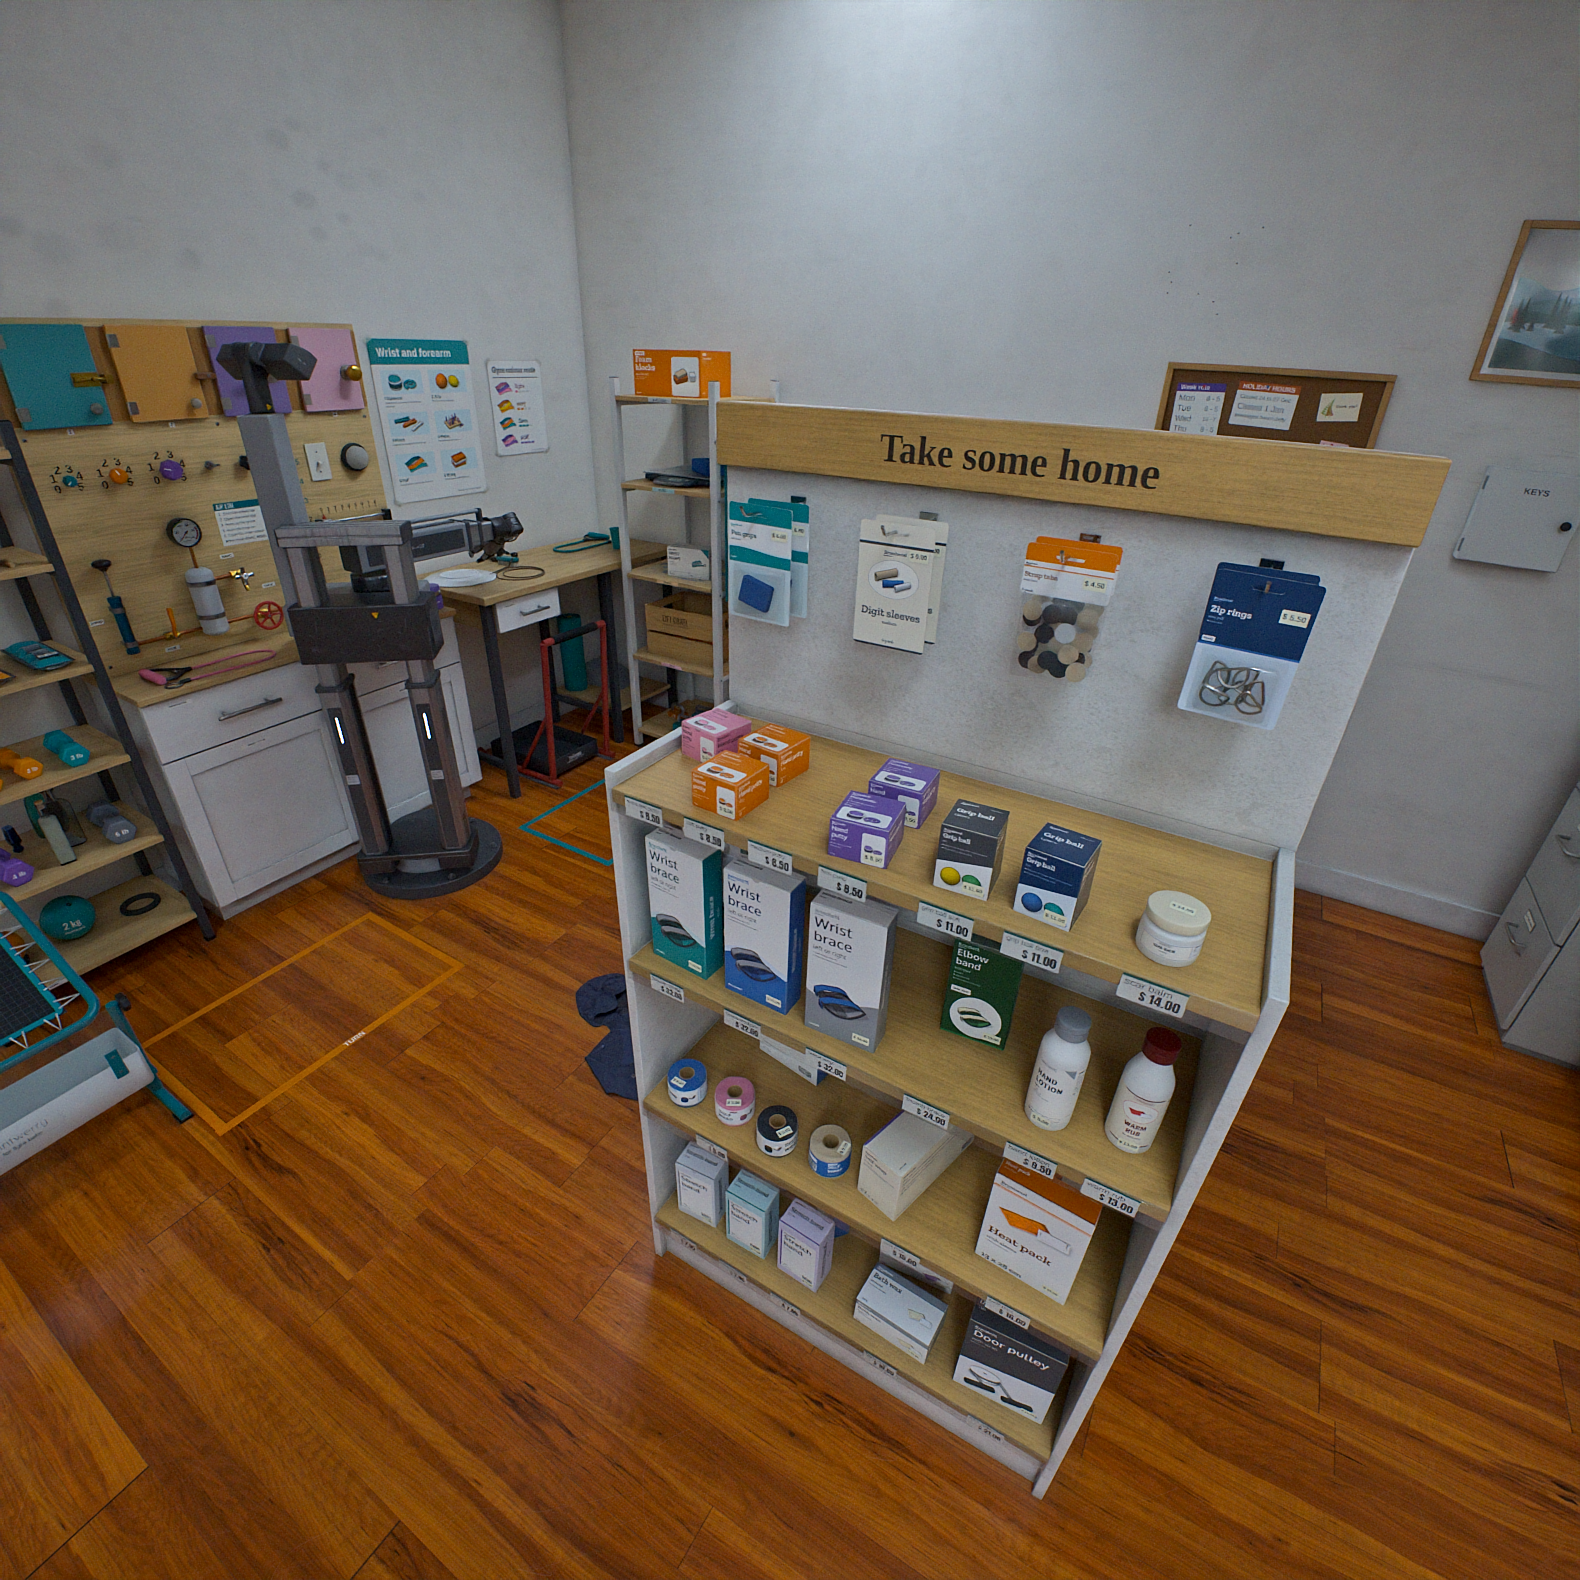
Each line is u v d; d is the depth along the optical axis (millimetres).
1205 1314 1518
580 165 3110
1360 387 2167
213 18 2023
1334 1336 1479
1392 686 2432
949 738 1092
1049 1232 1020
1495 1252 1626
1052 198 2363
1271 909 837
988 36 2267
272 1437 1285
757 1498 1246
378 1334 1442
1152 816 987
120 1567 1116
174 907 2347
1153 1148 922
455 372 2970
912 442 924
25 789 1888
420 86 2547
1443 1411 1360
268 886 2587
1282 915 805
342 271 2520
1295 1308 1528
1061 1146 923
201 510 2259
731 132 2762
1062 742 1009
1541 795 2336
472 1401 1353
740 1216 1417
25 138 1787
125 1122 1815
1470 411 2069
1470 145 1853
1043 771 1039
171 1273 1515
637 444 3534
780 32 2544
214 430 2229
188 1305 1464
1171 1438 1330
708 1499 1243
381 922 2507
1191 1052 1056
